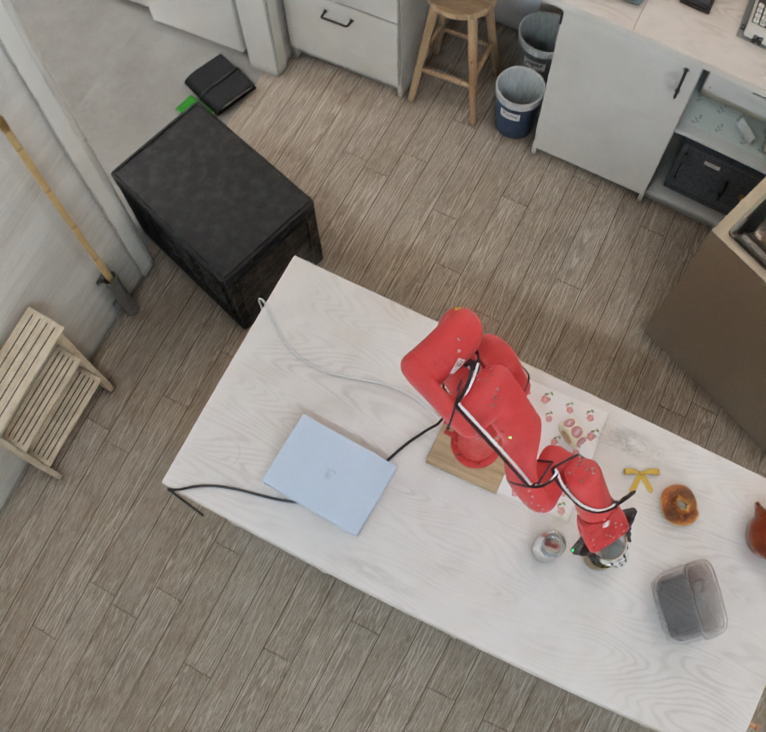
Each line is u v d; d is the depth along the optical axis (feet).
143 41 11.716
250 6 10.233
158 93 11.405
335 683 8.958
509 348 5.890
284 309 7.440
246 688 8.940
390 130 11.156
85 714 8.828
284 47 11.252
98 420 9.921
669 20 8.070
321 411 7.145
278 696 8.913
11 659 9.012
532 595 6.645
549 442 7.040
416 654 9.053
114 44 11.717
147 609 9.215
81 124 11.267
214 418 7.132
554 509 6.863
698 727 6.274
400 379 7.229
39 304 8.599
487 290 10.409
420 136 11.122
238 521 6.854
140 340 10.240
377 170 10.959
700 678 6.401
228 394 7.198
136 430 9.880
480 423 5.174
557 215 10.734
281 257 9.694
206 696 8.910
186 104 11.301
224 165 9.415
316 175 10.944
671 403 9.931
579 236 10.638
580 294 10.385
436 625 6.581
